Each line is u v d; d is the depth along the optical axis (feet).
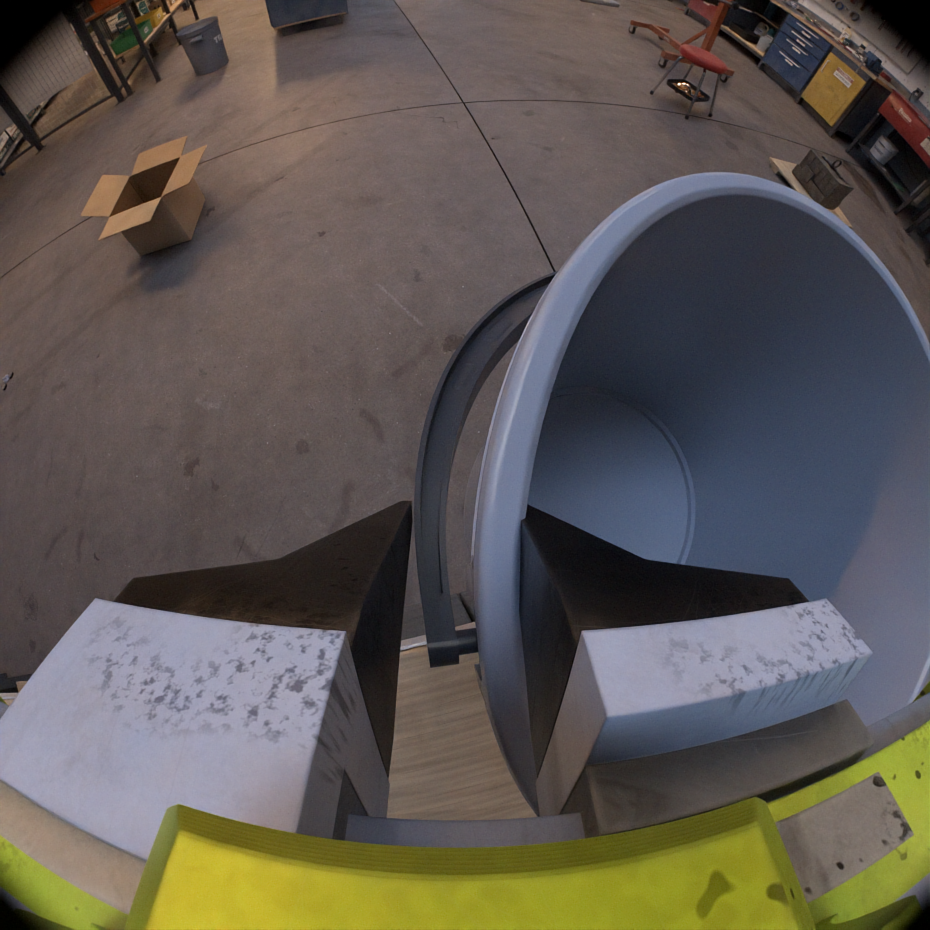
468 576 0.316
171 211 4.127
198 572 0.176
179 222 4.379
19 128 4.504
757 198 0.344
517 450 0.280
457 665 1.142
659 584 0.174
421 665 1.136
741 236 0.430
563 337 0.288
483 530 0.279
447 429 0.396
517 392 0.281
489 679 0.277
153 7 5.113
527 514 0.297
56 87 4.315
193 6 6.790
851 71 5.066
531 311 0.488
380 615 0.196
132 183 4.036
